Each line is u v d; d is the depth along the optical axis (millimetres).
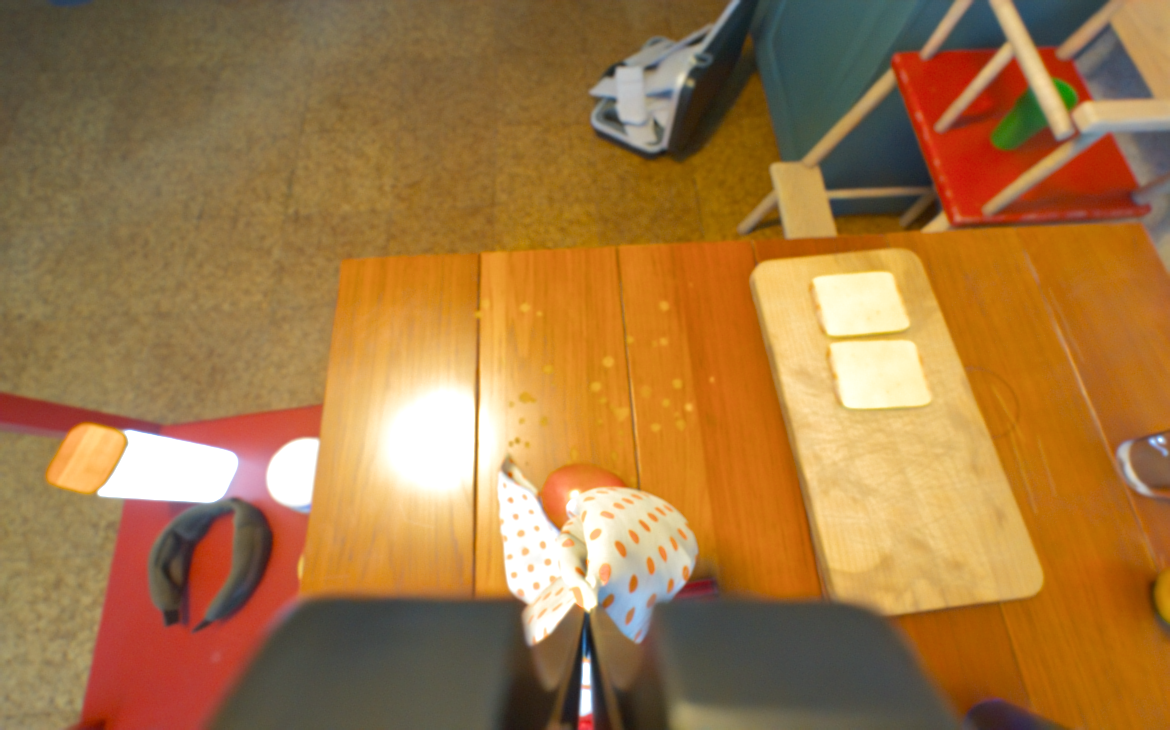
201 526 628
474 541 366
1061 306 435
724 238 1334
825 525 355
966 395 390
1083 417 401
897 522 356
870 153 1133
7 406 517
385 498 374
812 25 1134
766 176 1407
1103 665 340
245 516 610
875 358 393
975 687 335
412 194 1374
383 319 425
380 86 1510
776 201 1180
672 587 180
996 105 767
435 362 412
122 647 595
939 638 345
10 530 1063
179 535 608
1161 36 674
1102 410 403
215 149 1420
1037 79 584
